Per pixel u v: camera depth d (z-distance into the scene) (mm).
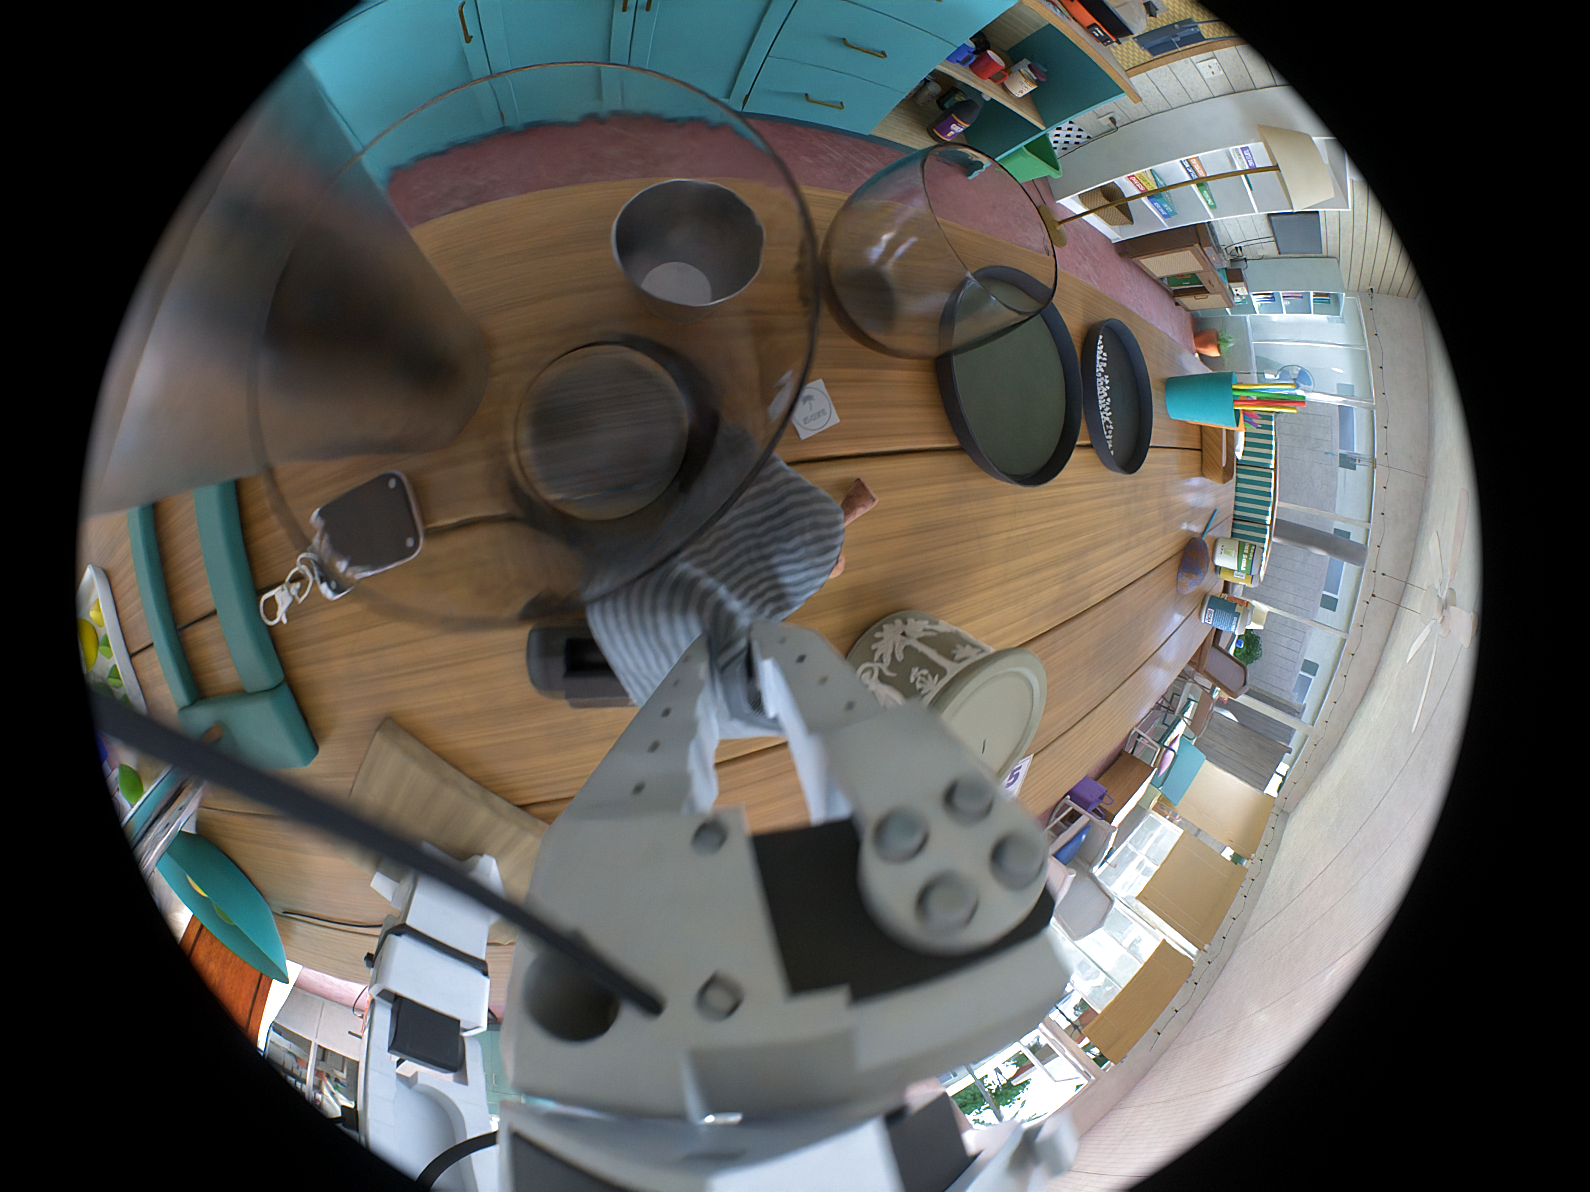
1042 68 417
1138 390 298
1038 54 409
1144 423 303
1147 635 433
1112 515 317
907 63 482
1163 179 861
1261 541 1998
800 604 193
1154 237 1211
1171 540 408
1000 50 484
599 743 193
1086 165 974
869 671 202
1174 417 341
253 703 86
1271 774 2076
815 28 380
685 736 69
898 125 846
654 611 112
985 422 224
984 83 523
